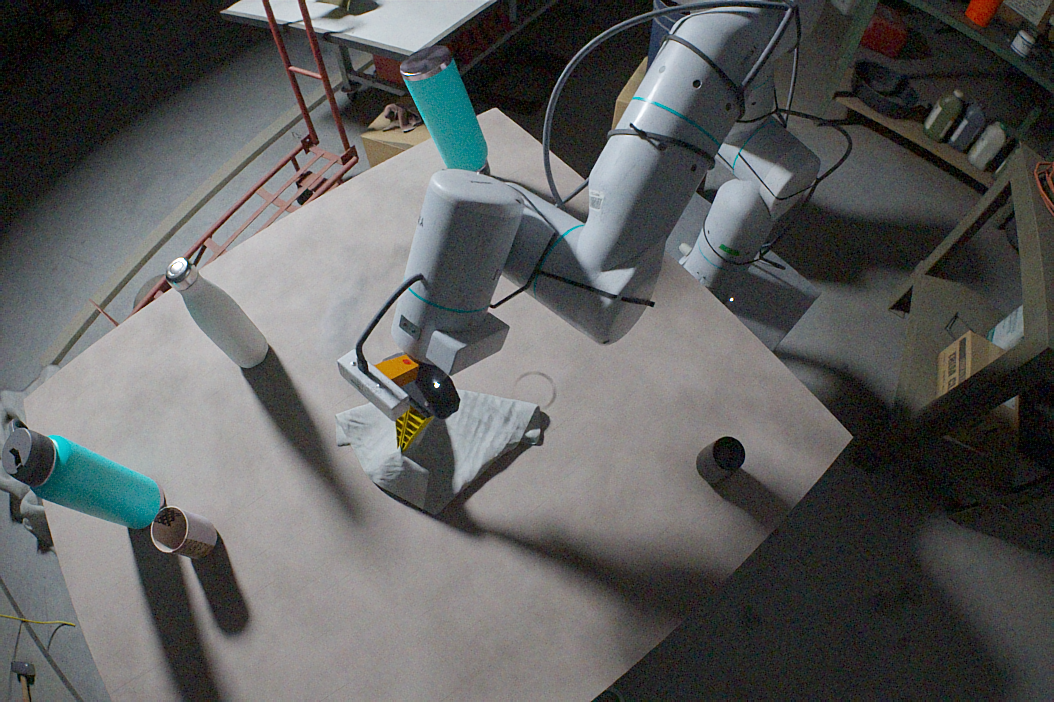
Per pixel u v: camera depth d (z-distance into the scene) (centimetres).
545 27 273.6
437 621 64.9
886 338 177.2
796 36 43.2
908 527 143.1
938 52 299.8
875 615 130.6
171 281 60.6
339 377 81.9
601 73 250.5
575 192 66.0
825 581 136.9
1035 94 294.6
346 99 241.0
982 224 136.9
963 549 137.8
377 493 73.2
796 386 81.4
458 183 46.9
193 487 72.5
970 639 122.7
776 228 201.6
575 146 221.9
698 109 44.1
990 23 156.0
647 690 124.7
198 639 61.6
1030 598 125.8
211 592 65.1
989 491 122.6
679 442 77.1
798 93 250.6
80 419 77.1
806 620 131.7
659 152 45.7
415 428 65.7
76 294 186.4
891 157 229.1
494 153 106.3
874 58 280.3
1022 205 103.0
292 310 87.9
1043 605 123.6
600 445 77.0
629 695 124.1
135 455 74.5
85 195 216.6
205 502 71.5
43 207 214.8
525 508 72.5
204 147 227.9
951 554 137.4
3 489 129.8
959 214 212.2
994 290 190.1
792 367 171.4
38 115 262.7
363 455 75.5
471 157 91.6
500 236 48.4
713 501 72.7
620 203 47.8
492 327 56.5
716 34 41.8
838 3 310.1
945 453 129.2
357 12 145.2
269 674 60.2
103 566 65.3
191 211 203.4
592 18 280.2
